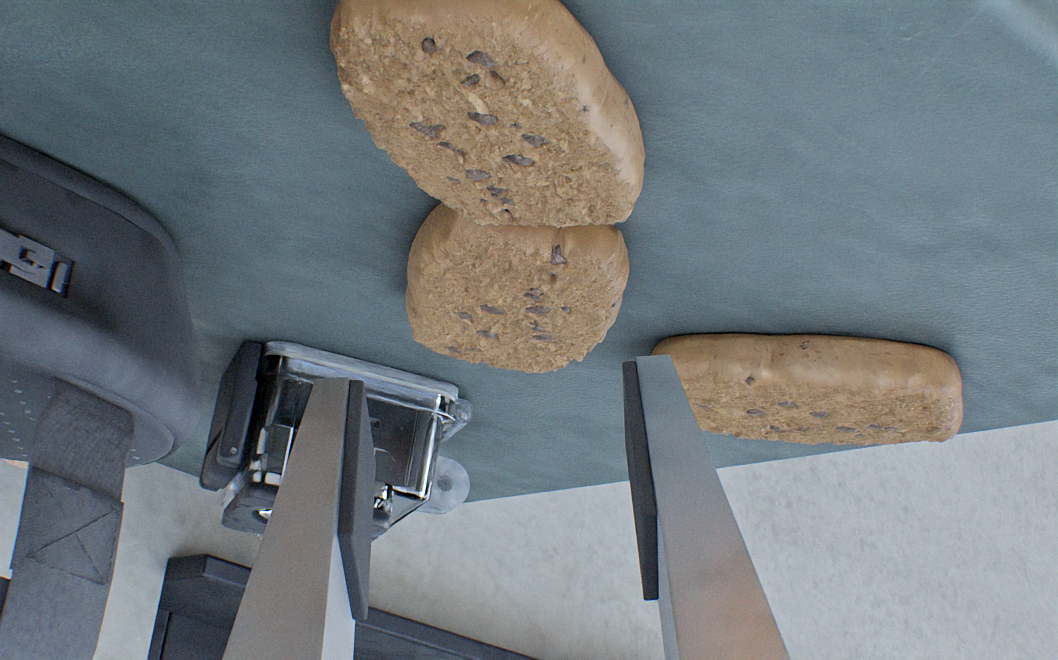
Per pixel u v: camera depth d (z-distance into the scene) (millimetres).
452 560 716
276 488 456
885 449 930
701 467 220
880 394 400
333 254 405
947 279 364
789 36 283
